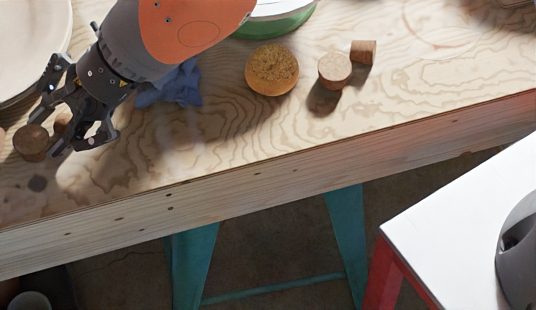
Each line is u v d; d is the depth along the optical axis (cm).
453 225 145.4
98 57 141.7
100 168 152.4
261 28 161.8
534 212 136.4
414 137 162.6
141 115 156.4
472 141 179.4
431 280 141.8
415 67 160.9
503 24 164.6
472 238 144.6
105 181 151.5
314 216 250.4
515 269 138.4
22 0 162.2
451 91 159.2
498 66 161.2
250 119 156.4
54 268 242.2
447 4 166.0
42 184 151.1
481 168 149.3
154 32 134.9
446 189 147.7
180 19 132.6
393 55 161.8
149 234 173.0
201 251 202.1
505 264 140.5
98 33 141.0
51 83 151.8
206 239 199.1
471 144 180.2
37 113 151.2
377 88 159.2
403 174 255.7
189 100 155.9
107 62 141.8
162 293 241.3
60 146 150.4
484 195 147.4
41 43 157.5
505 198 147.3
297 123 156.3
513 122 168.2
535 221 136.5
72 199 150.2
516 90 159.4
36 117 151.4
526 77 160.5
